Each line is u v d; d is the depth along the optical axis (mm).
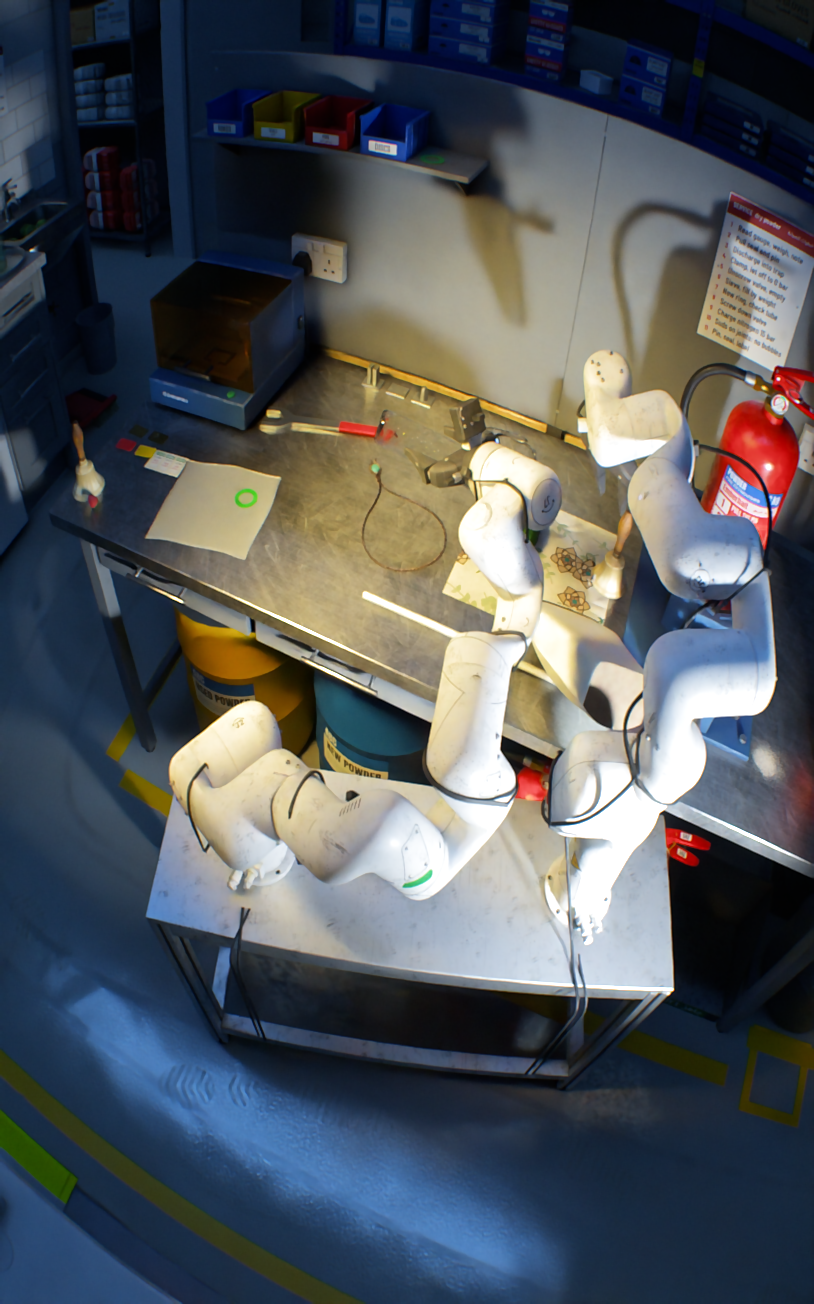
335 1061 1749
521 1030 1818
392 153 1282
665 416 945
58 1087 1617
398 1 2490
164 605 2493
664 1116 1688
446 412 1737
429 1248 1501
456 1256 1492
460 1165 1621
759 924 1746
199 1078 1689
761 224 1157
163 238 4129
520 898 1250
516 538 943
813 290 1185
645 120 2425
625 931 1223
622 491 1179
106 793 2096
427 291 1612
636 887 1268
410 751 1760
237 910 1204
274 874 1234
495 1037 1806
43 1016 1714
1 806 2032
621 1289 1433
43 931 1844
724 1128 1660
